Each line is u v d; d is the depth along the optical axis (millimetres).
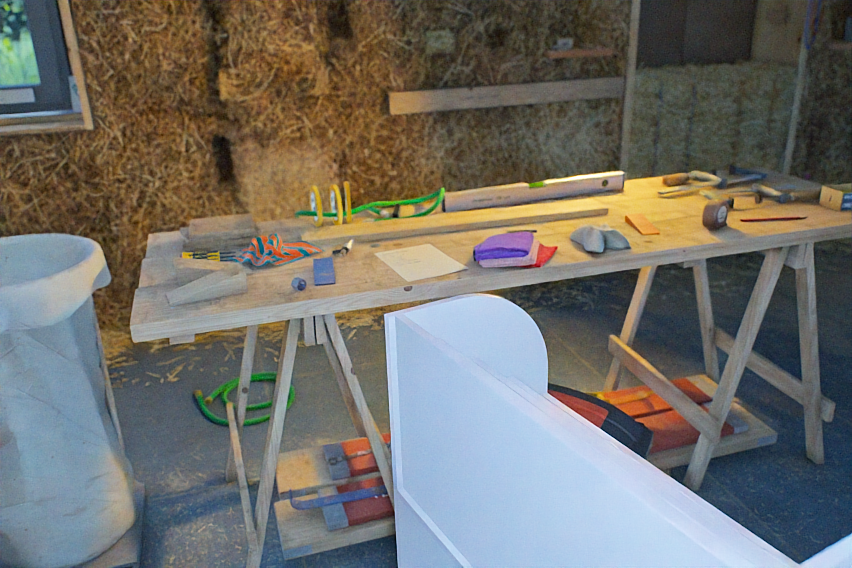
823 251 3925
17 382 1675
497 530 869
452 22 3151
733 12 3926
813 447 2196
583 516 709
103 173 2953
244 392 2127
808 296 1968
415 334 956
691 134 3695
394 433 1066
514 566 850
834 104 3904
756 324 1955
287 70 3007
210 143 3050
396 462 1084
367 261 1723
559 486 734
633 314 2470
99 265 1727
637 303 2455
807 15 3626
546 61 3400
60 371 1725
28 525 1766
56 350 1695
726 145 3782
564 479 724
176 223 3122
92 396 1808
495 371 1057
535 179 3537
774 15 3806
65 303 1617
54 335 1674
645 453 1553
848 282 3517
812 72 3758
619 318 3216
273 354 2994
